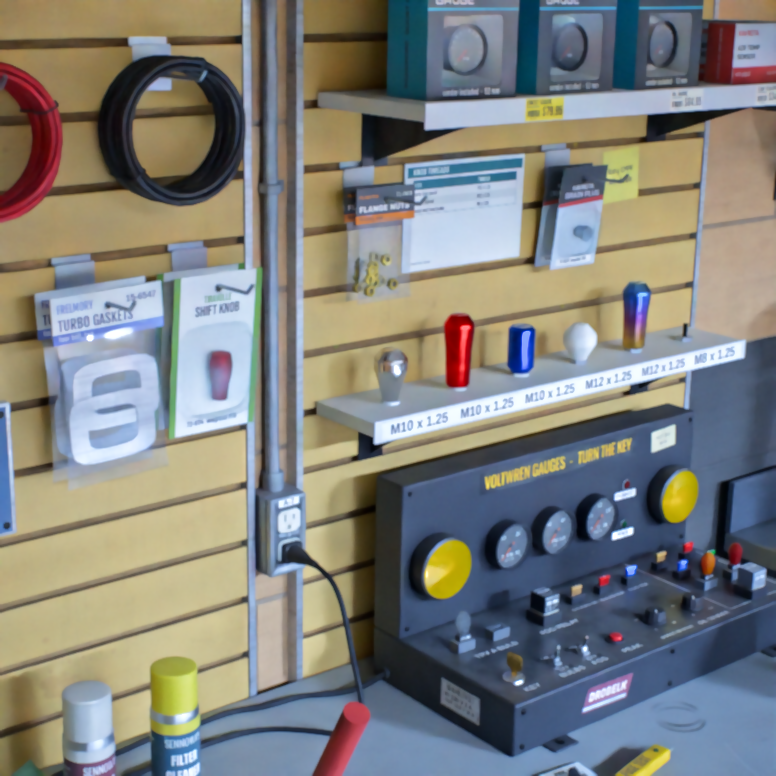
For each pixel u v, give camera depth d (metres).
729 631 1.969
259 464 1.834
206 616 1.812
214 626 1.824
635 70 1.825
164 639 1.780
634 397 2.234
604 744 1.780
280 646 1.925
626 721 1.836
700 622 1.953
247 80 1.672
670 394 2.287
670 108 1.833
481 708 1.775
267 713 1.840
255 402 1.809
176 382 1.645
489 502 1.932
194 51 1.623
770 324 2.442
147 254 1.658
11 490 1.590
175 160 1.639
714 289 2.328
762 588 2.032
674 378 2.285
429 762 1.733
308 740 1.778
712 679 1.948
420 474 1.873
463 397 1.864
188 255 1.675
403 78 1.662
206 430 1.696
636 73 1.827
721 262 2.323
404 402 1.838
